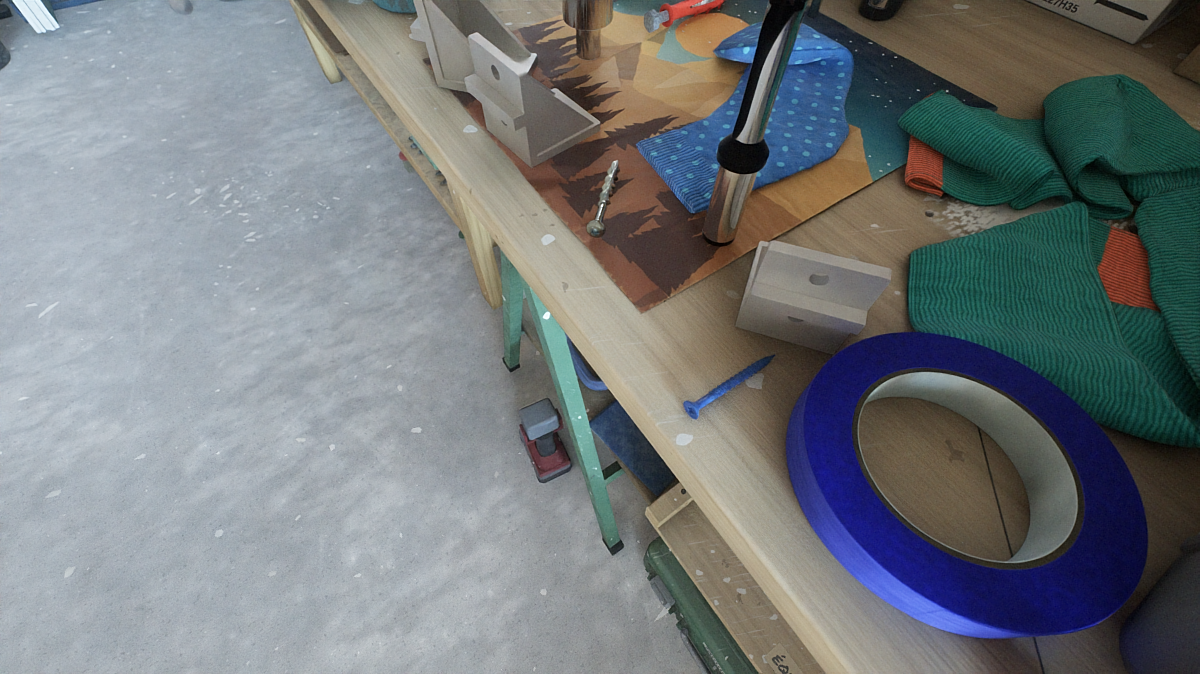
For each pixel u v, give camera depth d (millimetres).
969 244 288
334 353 1257
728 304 282
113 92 1764
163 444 1135
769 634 721
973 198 322
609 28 427
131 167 1582
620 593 985
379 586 990
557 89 372
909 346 241
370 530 1042
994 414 236
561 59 404
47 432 1148
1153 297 278
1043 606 185
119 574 1003
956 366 235
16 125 1666
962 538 220
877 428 245
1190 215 313
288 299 1340
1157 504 229
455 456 1123
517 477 1099
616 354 264
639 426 266
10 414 1169
